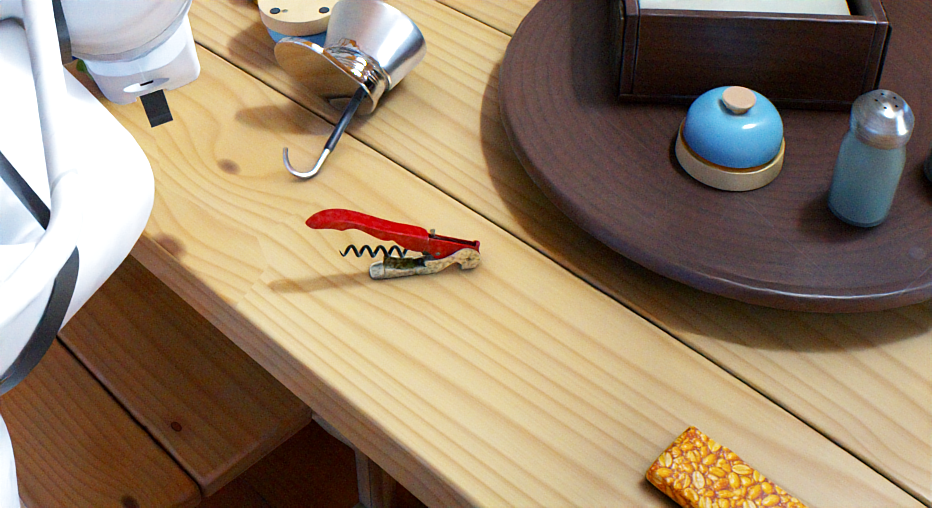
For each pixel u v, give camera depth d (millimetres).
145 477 1049
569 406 658
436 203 811
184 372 1134
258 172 879
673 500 592
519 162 823
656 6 779
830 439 591
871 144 612
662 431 627
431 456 657
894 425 580
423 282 759
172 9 408
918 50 752
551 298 722
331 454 1540
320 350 737
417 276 764
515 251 760
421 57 885
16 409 1145
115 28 364
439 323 730
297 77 905
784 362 637
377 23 863
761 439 603
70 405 1134
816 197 679
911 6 790
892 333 627
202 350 1150
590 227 715
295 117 919
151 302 1215
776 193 691
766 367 638
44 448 1100
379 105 907
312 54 862
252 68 980
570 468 626
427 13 985
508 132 801
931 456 557
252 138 911
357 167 859
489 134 852
